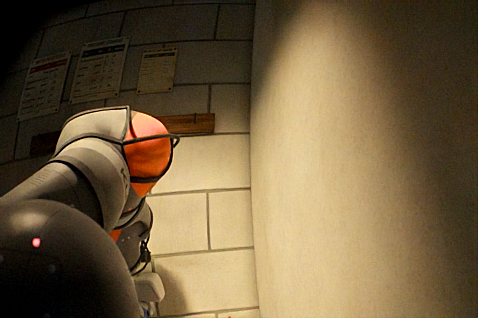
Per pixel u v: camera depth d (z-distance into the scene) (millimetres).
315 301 675
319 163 598
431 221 343
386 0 358
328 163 562
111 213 371
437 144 321
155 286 903
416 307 379
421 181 350
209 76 1141
